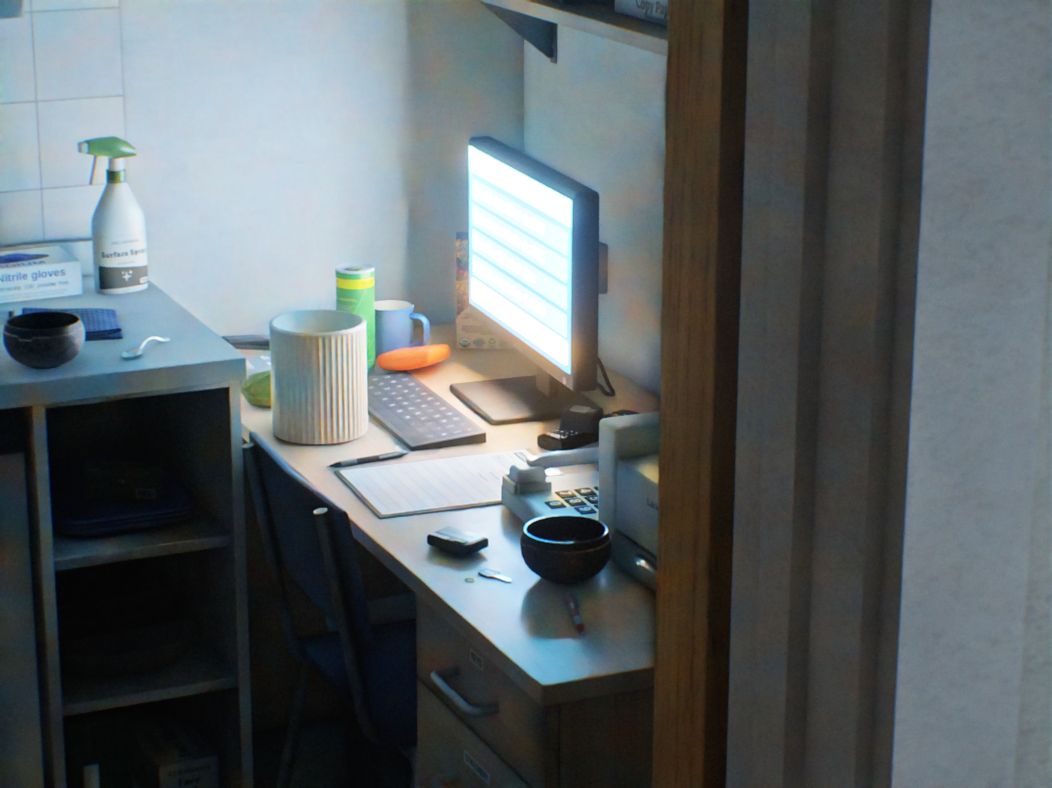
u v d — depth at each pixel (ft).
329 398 12.121
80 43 13.208
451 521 11.087
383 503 11.284
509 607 10.057
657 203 12.966
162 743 12.901
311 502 10.938
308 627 14.587
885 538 3.621
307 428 12.157
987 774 3.762
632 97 13.094
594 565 10.215
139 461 12.604
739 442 3.942
